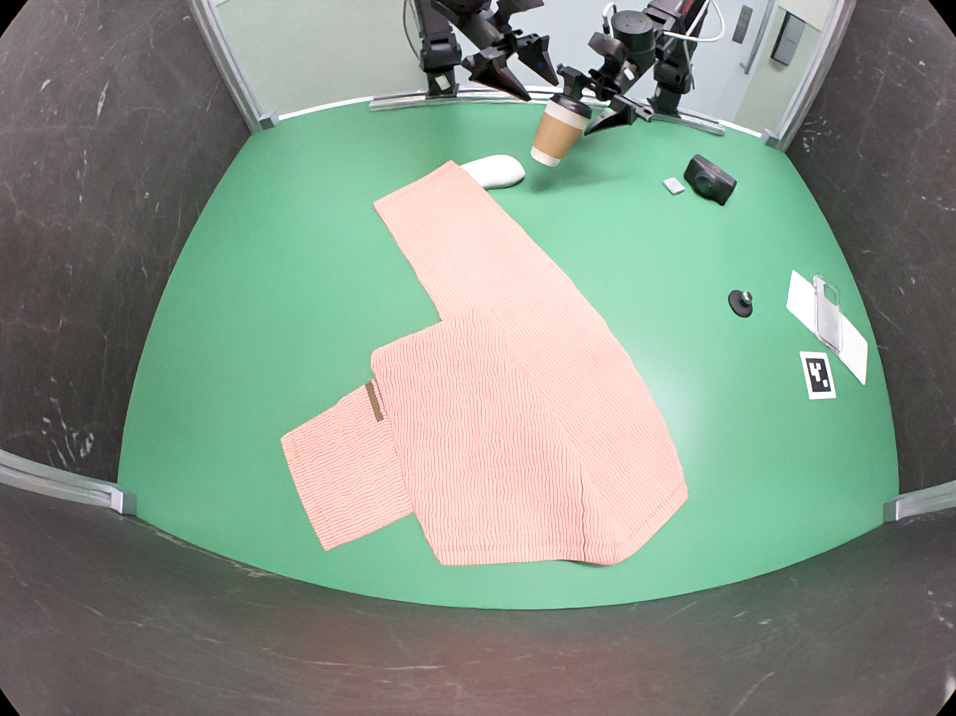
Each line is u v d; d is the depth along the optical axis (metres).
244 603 0.230
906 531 0.202
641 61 0.379
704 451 0.389
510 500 0.381
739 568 0.328
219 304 0.505
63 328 0.292
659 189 0.549
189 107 0.467
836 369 0.410
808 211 0.543
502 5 0.297
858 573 0.180
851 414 0.380
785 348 0.430
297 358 0.460
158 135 0.413
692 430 0.399
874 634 0.074
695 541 0.349
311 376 0.449
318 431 0.419
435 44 0.523
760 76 0.834
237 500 0.390
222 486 0.397
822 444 0.371
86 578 0.121
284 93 1.114
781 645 0.132
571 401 0.419
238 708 0.087
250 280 0.517
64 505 0.229
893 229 0.327
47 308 0.254
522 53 0.410
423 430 0.405
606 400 0.417
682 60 0.472
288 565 0.361
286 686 0.124
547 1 0.760
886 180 0.309
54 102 0.139
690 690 0.123
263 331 0.479
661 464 0.384
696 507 0.365
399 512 0.381
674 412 0.409
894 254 0.339
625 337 0.449
